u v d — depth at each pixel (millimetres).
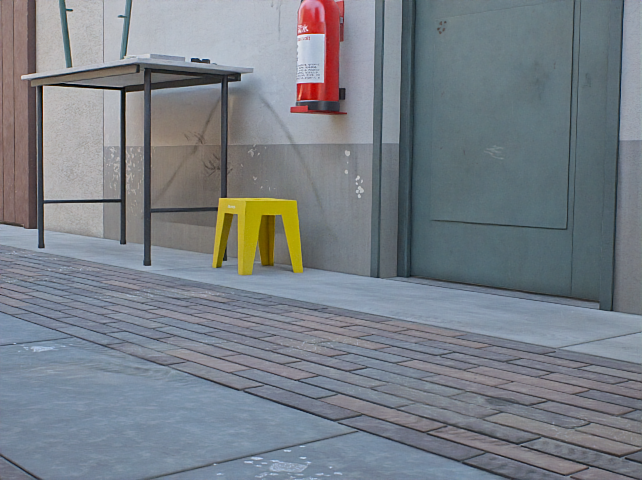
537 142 2767
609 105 2459
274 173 3578
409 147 3146
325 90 3151
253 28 3644
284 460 1194
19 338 1995
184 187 4063
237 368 1733
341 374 1696
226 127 3616
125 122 4284
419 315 2378
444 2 3025
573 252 2691
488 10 2890
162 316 2311
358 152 3217
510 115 2839
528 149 2793
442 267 3076
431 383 1636
